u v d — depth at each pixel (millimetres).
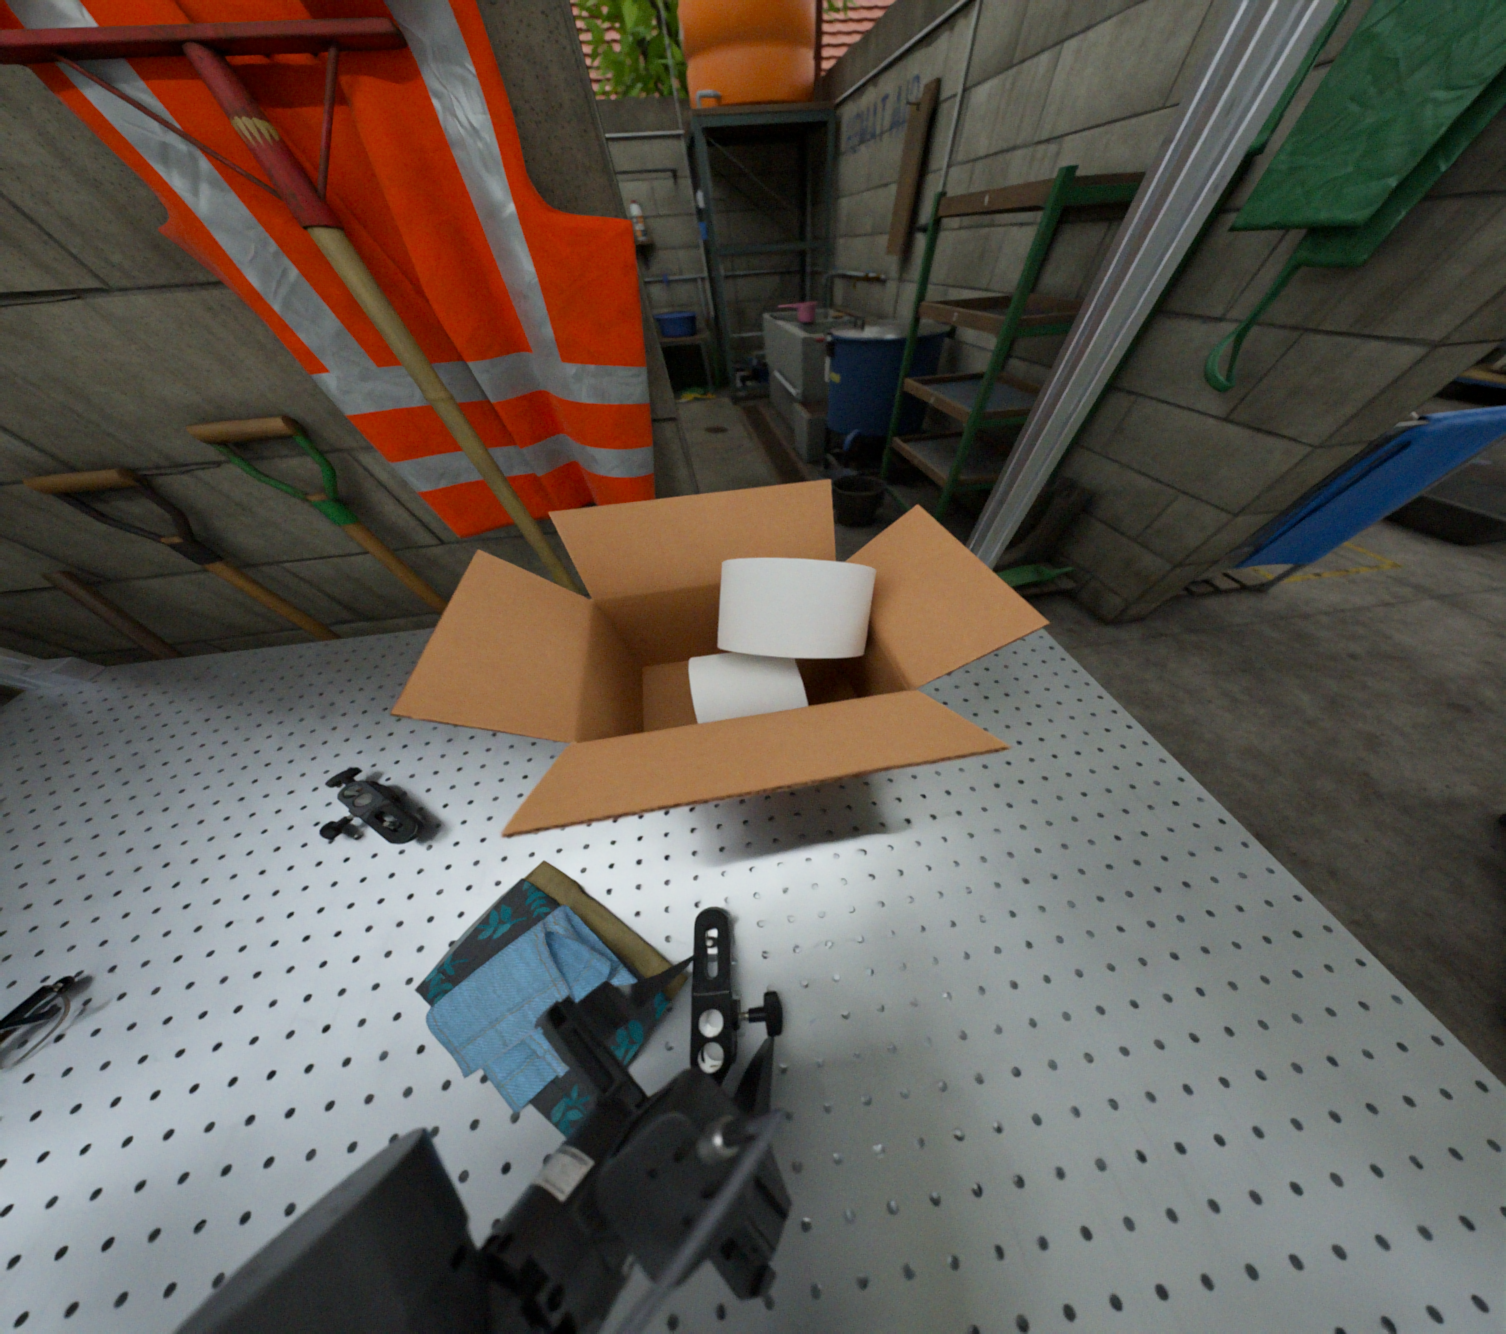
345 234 391
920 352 1832
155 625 865
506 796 418
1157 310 1140
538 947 305
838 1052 275
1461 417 983
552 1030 221
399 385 512
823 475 2293
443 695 238
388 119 346
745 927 328
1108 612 1523
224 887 369
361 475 658
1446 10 604
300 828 405
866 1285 214
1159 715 1258
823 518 388
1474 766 1098
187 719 513
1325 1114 246
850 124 2468
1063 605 1639
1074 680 487
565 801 206
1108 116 1154
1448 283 714
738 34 2260
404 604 917
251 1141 260
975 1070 266
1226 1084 258
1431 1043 264
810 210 3357
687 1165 148
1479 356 771
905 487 2467
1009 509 522
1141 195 299
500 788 425
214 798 433
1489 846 962
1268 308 935
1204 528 1159
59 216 400
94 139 367
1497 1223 217
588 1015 229
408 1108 267
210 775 453
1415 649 1391
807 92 2524
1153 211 294
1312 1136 240
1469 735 1161
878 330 1823
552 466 639
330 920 346
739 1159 152
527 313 468
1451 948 835
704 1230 116
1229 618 1541
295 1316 115
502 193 384
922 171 1950
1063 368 395
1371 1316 201
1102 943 309
